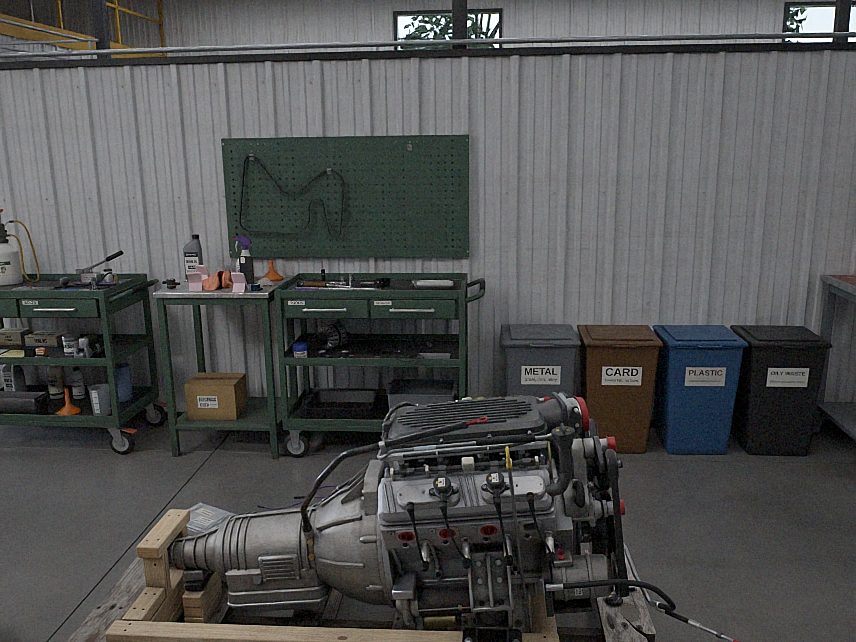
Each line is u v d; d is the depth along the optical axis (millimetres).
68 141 4185
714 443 3885
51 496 3543
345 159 4048
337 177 4074
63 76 4104
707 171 3957
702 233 4033
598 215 4053
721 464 3792
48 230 4315
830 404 4102
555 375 3848
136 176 4181
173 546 2360
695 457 3880
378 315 3698
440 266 4186
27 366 4524
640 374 3809
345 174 4067
